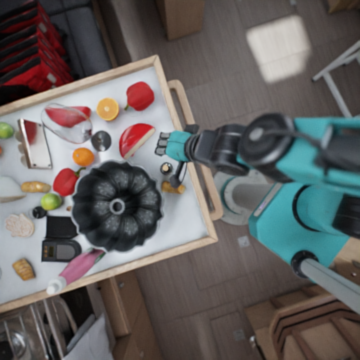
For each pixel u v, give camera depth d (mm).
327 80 1396
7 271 613
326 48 1519
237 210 1371
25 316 659
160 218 516
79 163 565
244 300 1505
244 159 248
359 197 419
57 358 675
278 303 1347
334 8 1474
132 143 567
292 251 606
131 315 1202
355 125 186
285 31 1521
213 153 315
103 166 528
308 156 198
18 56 595
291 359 1117
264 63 1520
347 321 1184
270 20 1523
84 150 564
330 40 1519
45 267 612
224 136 304
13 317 633
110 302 1140
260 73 1519
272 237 607
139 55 1524
